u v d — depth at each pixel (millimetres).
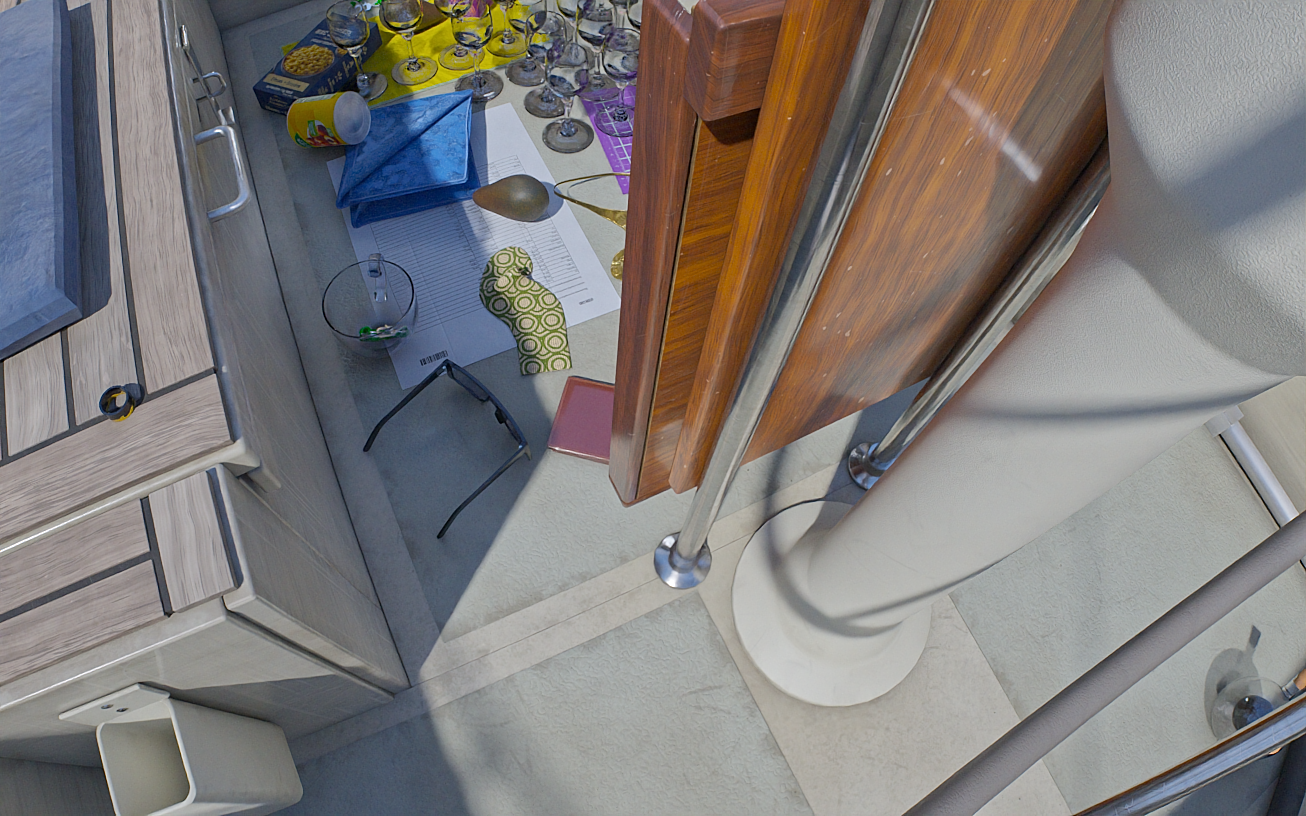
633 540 847
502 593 814
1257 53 158
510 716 756
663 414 600
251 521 448
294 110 1034
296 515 580
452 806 711
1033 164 423
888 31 235
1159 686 783
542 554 835
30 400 434
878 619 652
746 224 353
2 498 403
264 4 1232
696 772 738
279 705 588
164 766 490
